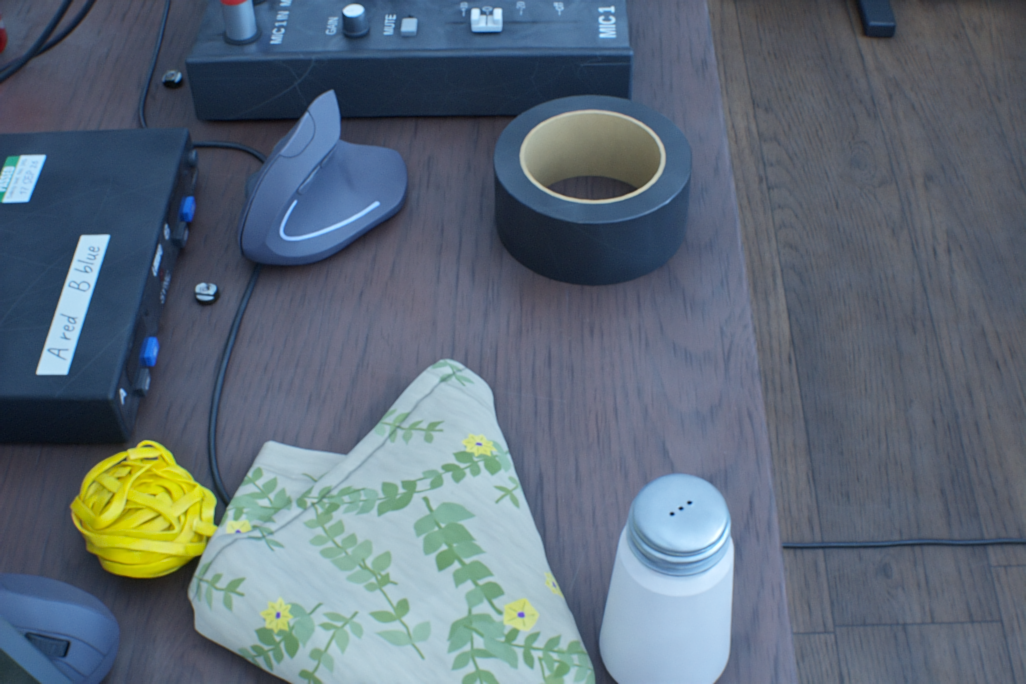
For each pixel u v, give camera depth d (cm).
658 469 67.2
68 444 69.1
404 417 67.5
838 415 166.3
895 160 198.2
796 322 176.9
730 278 75.9
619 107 78.8
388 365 72.3
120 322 69.1
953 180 195.1
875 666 142.9
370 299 75.5
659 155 76.6
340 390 71.2
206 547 62.4
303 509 64.1
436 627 58.7
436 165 83.0
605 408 69.9
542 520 65.4
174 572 63.8
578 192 81.0
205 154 84.5
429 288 76.0
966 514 155.7
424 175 82.4
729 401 70.0
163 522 61.6
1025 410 165.9
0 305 70.2
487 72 82.9
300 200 74.8
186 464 68.1
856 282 181.5
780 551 63.8
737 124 204.4
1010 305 178.0
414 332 73.8
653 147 77.4
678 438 68.5
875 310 178.0
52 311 69.8
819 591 149.6
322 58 82.3
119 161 77.8
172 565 61.6
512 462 67.7
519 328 73.8
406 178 80.5
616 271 75.1
